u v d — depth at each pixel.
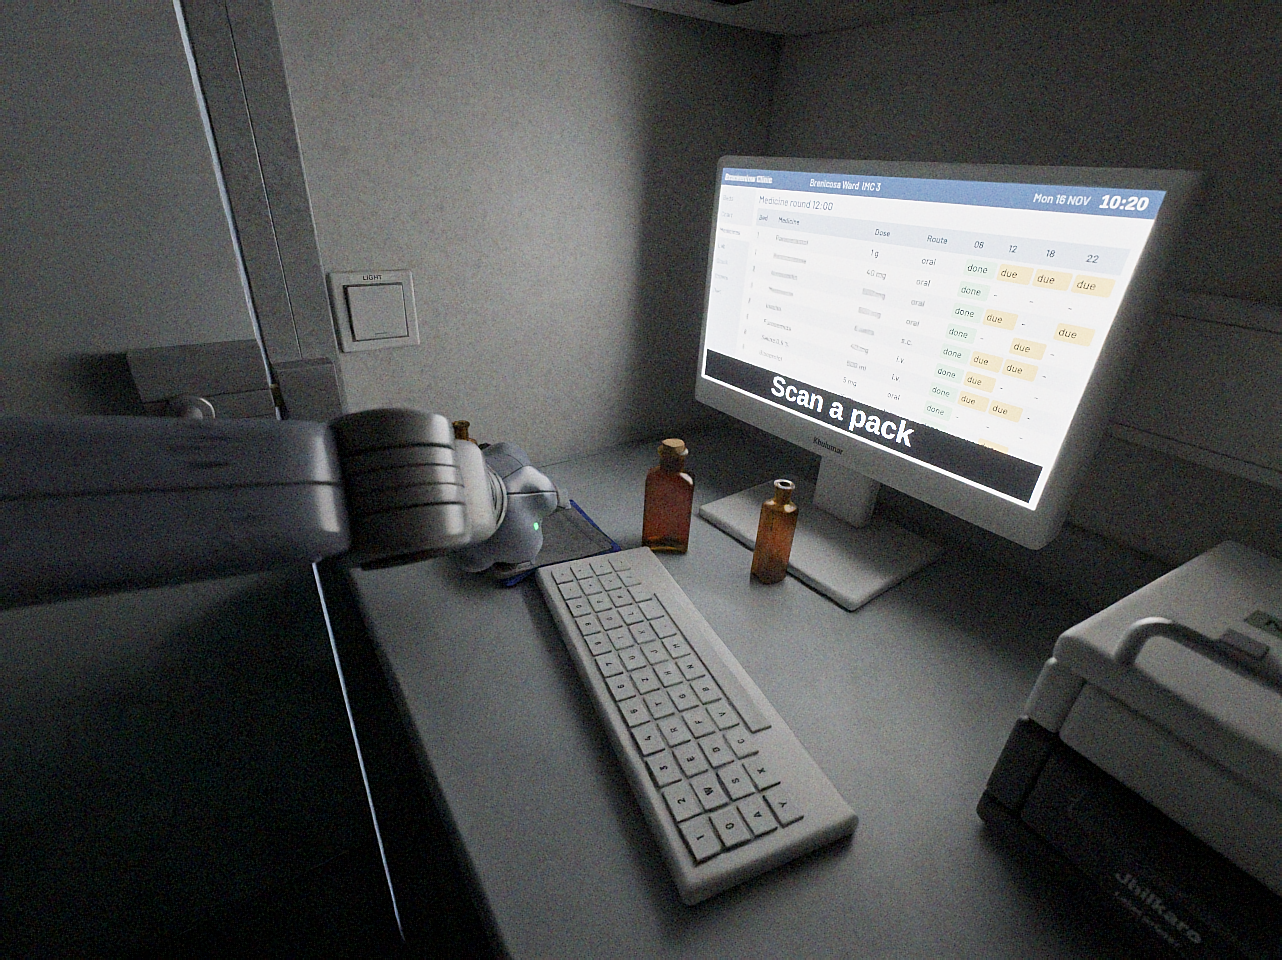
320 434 0.273
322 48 0.544
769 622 0.572
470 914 1.148
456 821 0.388
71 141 0.474
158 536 0.219
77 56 0.458
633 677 0.478
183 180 0.518
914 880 0.370
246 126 0.526
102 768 0.685
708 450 0.911
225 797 0.785
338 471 0.279
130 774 0.705
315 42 0.540
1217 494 0.527
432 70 0.596
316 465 0.266
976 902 0.360
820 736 0.460
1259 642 0.325
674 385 0.933
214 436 0.239
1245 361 0.457
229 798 0.789
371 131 0.589
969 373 0.516
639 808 0.401
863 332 0.584
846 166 0.558
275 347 0.607
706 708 0.454
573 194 0.723
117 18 0.461
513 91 0.642
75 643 0.618
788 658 0.531
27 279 0.492
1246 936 0.269
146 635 0.652
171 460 0.227
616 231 0.773
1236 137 0.472
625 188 0.756
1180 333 0.484
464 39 0.599
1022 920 0.353
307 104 0.554
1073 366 0.456
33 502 0.198
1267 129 0.458
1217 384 0.473
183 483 0.228
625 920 0.342
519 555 0.443
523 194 0.691
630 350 0.861
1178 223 0.394
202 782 0.759
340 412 0.639
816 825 0.380
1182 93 0.491
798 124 0.794
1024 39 0.570
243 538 0.238
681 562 0.651
